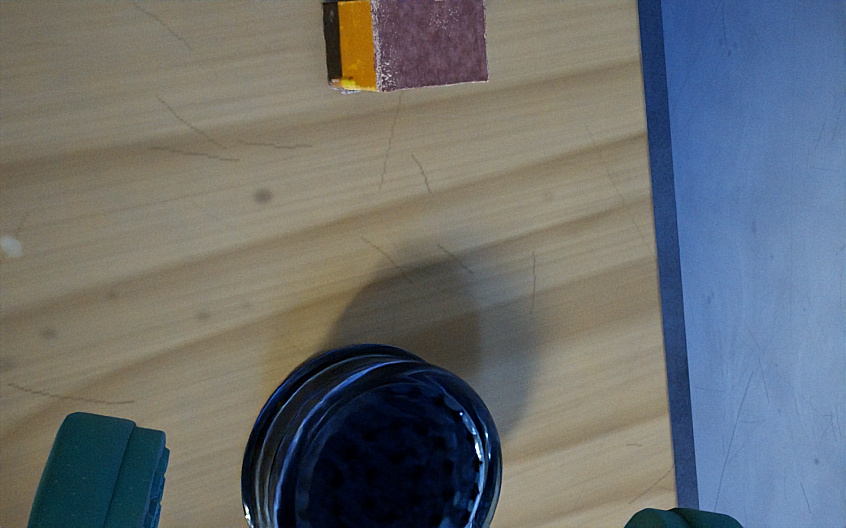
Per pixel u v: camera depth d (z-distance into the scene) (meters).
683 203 1.490
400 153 0.297
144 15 0.261
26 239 0.256
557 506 0.338
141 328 0.271
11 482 0.262
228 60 0.271
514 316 0.321
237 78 0.273
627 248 0.336
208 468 0.284
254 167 0.278
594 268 0.332
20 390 0.260
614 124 0.327
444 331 0.311
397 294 0.302
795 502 1.446
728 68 1.374
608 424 0.343
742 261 1.426
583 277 0.330
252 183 0.279
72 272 0.262
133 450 0.127
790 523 1.461
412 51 0.264
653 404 0.350
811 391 1.381
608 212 0.331
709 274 1.480
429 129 0.299
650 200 0.338
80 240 0.261
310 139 0.284
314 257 0.289
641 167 0.334
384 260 0.299
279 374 0.290
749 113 1.362
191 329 0.277
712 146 1.424
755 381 1.455
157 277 0.271
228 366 0.283
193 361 0.278
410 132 0.297
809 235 1.328
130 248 0.267
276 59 0.277
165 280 0.272
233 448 0.287
